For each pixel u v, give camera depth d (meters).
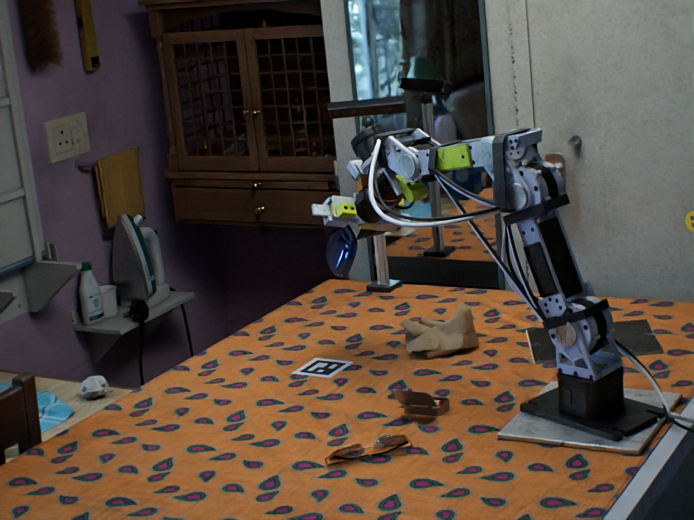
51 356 3.370
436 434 2.042
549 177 1.978
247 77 3.351
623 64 2.584
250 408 2.233
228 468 1.994
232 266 3.987
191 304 3.897
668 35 2.520
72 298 3.431
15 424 2.192
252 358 2.489
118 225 3.463
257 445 2.071
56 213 3.360
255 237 3.909
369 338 2.535
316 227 3.375
